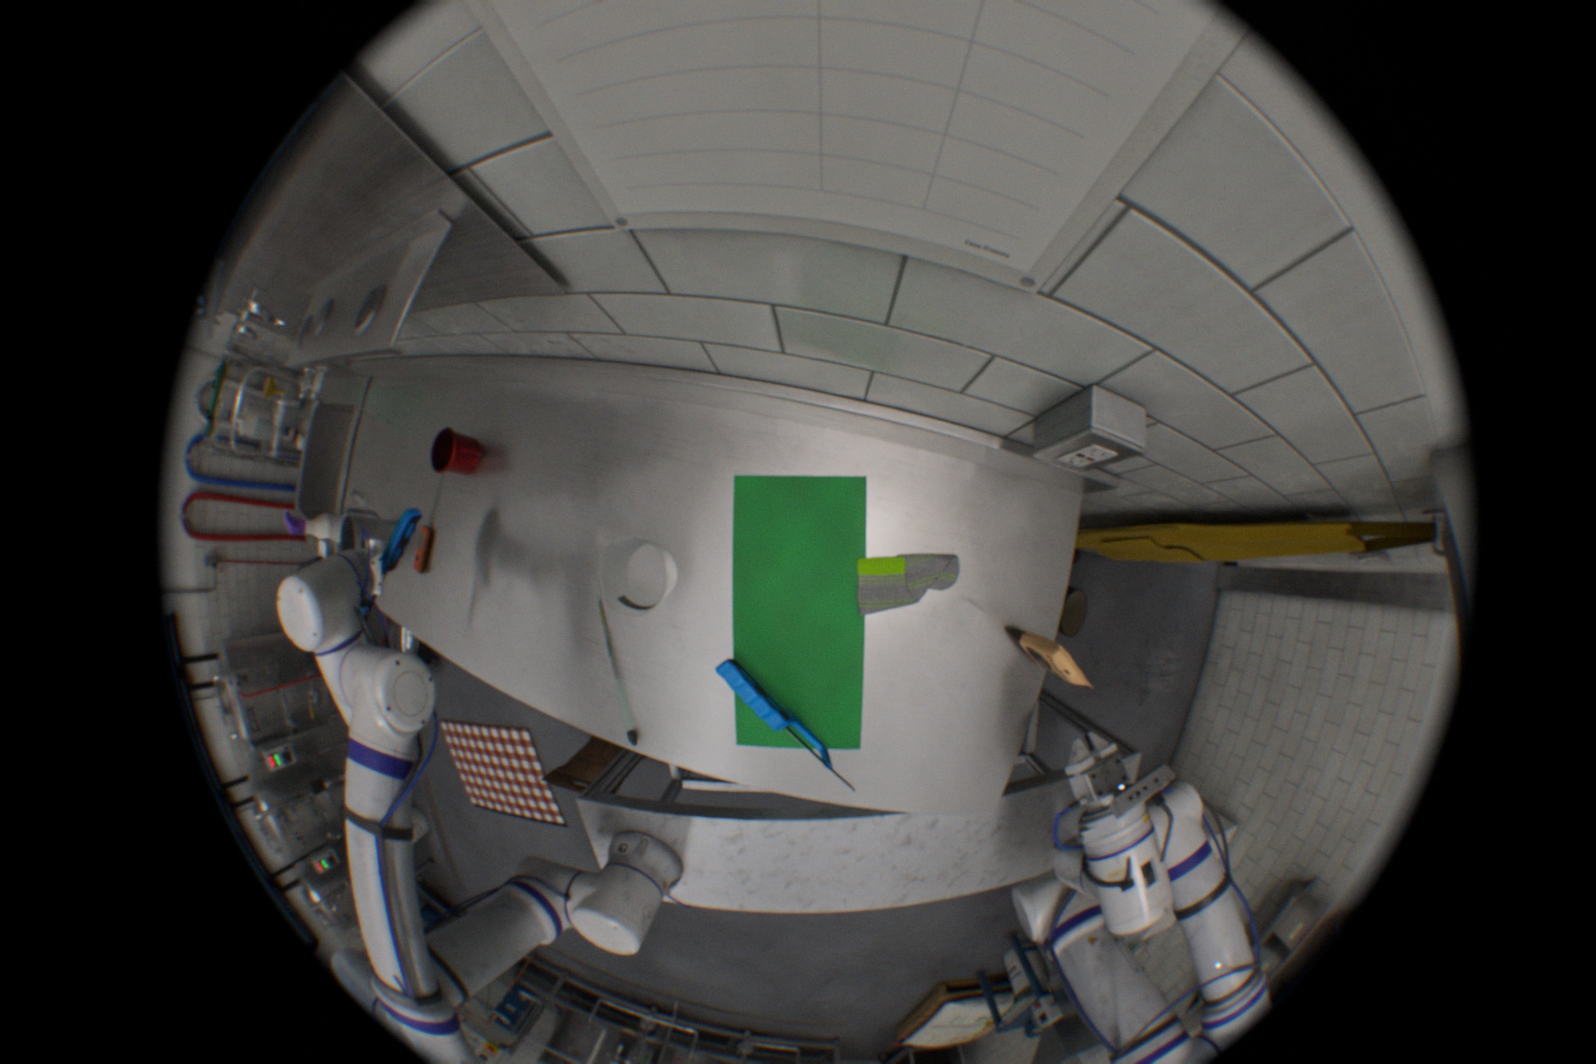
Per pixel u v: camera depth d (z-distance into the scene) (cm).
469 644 60.9
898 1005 139.4
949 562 59.8
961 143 12.0
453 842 147.2
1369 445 10.8
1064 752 146.2
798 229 21.0
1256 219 6.9
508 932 31.9
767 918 144.8
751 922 144.7
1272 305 10.6
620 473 61.4
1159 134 6.5
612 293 32.2
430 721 150.5
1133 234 13.1
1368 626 44.4
